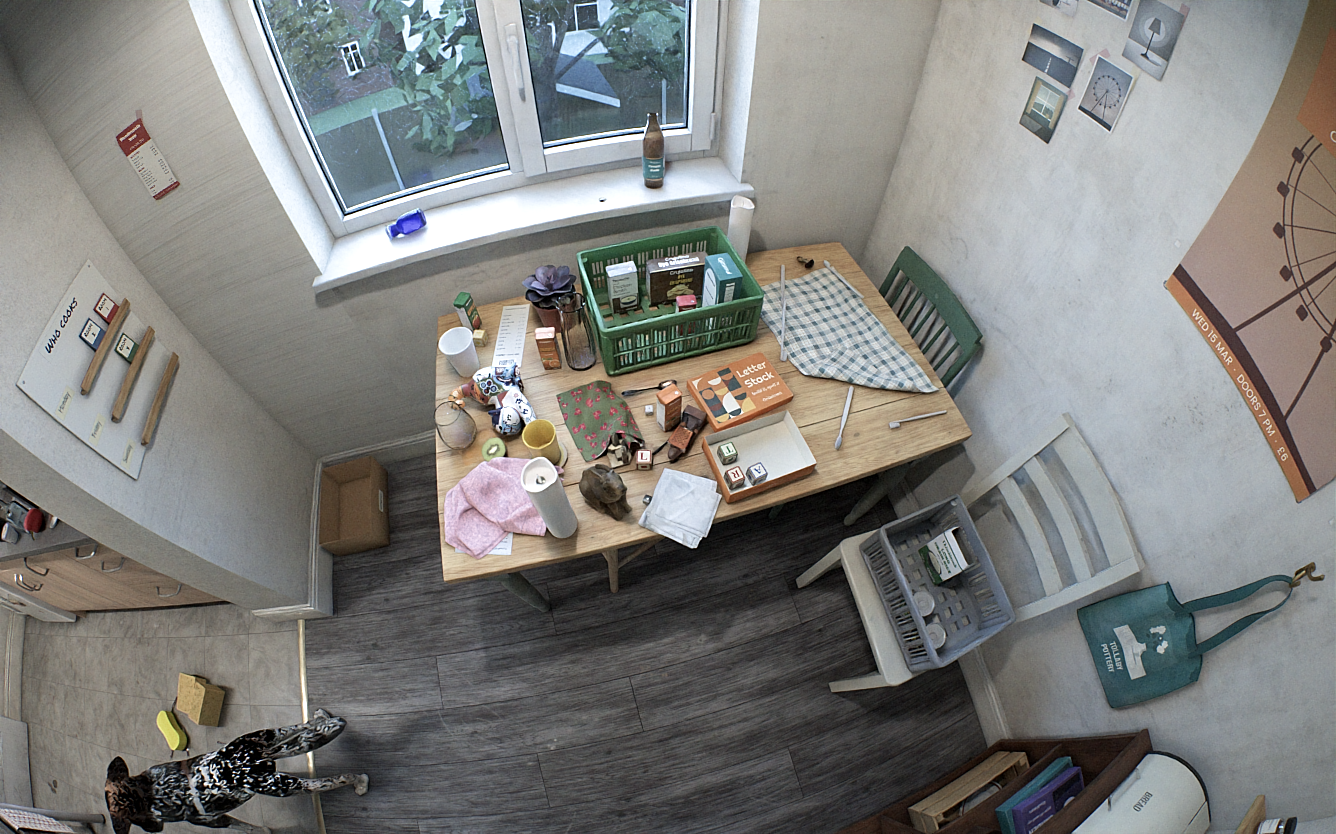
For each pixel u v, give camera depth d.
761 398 1.098
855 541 1.203
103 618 1.349
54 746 0.829
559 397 1.141
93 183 0.580
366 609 1.538
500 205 1.211
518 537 0.953
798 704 1.346
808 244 1.492
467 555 0.931
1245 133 0.258
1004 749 1.042
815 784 1.189
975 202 1.003
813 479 1.006
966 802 0.957
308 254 1.037
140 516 0.751
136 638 1.334
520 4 0.849
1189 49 0.291
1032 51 0.640
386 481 1.822
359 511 1.757
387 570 1.627
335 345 1.314
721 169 1.283
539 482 0.808
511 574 1.112
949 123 0.987
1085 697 0.784
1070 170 0.686
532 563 0.924
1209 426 0.481
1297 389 0.271
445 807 1.159
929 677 1.344
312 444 1.662
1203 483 0.499
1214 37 0.227
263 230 0.929
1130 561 0.639
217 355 1.163
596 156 1.220
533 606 1.431
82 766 0.849
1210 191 0.377
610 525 0.965
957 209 1.076
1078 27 0.500
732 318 1.124
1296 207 0.205
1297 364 0.266
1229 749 0.295
